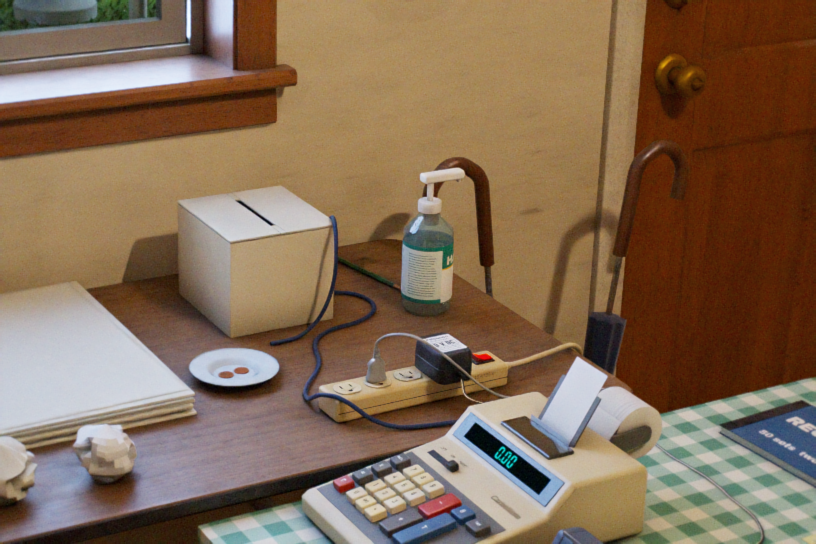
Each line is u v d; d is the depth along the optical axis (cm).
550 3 271.2
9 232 239.8
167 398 209.0
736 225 306.8
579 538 179.2
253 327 233.0
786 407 222.0
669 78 286.3
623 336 301.9
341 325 235.6
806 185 312.9
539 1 270.1
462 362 213.0
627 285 298.4
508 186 278.9
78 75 243.1
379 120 263.0
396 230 271.1
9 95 233.1
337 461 201.1
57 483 194.3
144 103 239.9
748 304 314.6
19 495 188.3
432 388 215.1
